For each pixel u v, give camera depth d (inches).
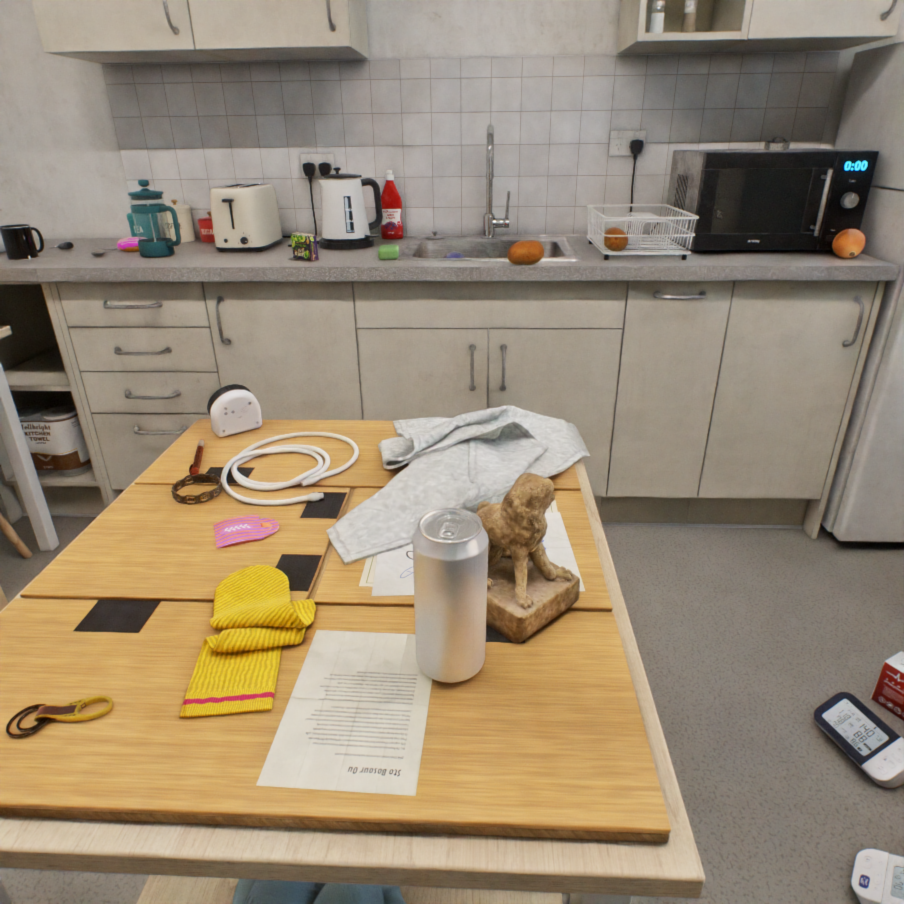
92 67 85.66
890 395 73.16
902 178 69.76
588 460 81.84
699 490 82.91
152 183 91.23
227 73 84.91
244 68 84.57
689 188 76.98
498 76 83.56
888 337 71.91
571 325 74.57
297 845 18.93
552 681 23.71
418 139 87.18
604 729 21.76
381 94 85.09
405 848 18.82
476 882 18.50
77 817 19.68
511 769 20.43
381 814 19.11
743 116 84.15
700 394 77.38
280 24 71.66
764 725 58.40
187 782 20.14
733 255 75.32
